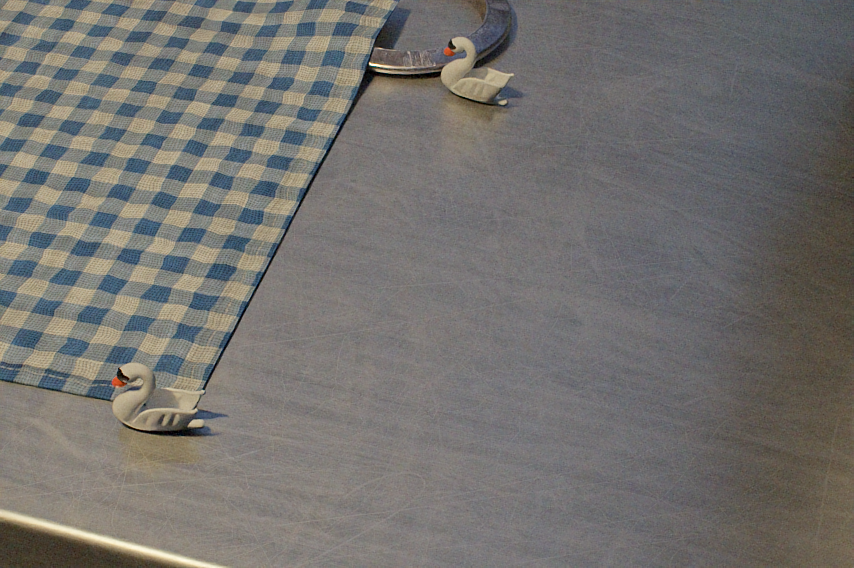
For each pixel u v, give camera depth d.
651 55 0.751
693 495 0.570
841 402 0.602
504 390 0.603
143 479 0.570
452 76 0.721
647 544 0.554
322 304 0.633
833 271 0.651
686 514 0.564
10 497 0.563
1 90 0.720
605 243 0.660
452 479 0.573
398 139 0.705
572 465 0.578
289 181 0.681
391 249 0.655
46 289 0.634
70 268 0.642
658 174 0.691
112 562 0.554
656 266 0.651
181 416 0.576
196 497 0.565
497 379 0.607
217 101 0.718
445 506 0.564
